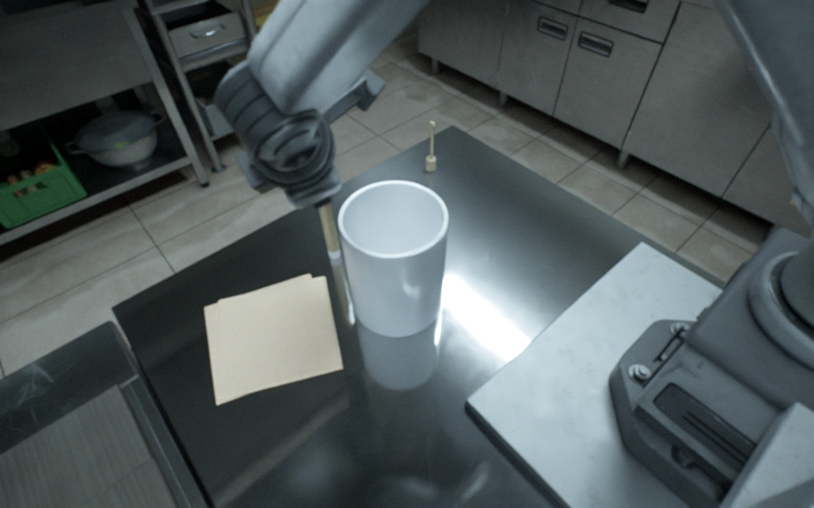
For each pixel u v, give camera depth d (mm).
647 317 645
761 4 189
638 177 2257
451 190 862
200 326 660
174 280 718
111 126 2035
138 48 1701
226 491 511
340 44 209
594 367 593
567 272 723
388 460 532
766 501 276
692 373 405
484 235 780
